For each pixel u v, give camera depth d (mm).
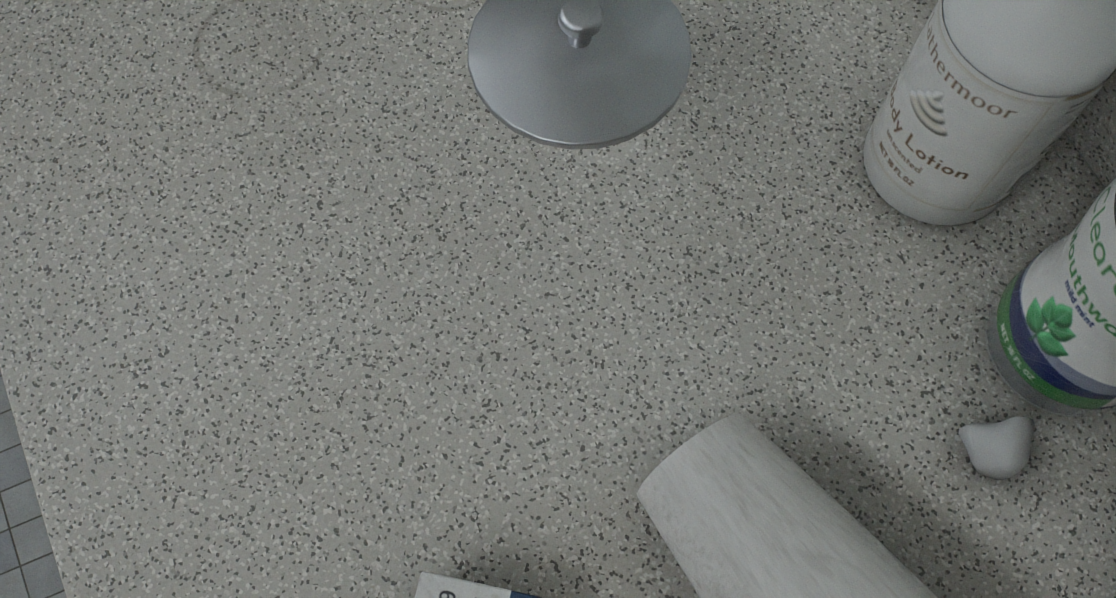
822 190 523
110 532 459
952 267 507
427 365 488
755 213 518
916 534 459
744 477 405
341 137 534
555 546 457
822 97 543
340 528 459
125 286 502
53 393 482
